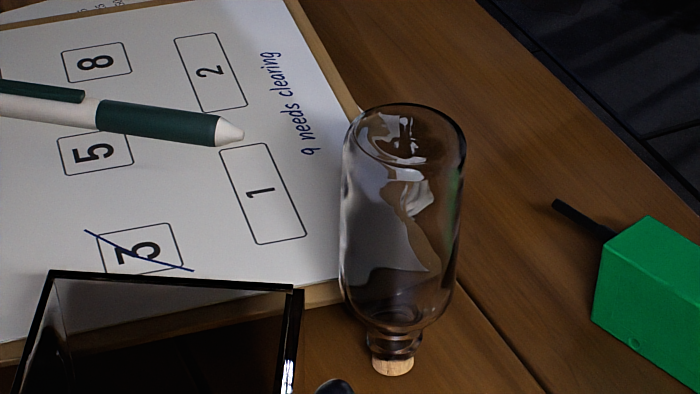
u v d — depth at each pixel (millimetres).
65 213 554
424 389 506
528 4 2586
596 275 556
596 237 535
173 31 660
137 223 550
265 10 677
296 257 537
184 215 555
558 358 520
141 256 535
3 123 600
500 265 560
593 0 2606
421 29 696
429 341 525
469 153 617
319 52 651
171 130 587
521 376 512
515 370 514
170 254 536
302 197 565
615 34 2514
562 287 550
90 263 531
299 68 638
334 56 675
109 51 646
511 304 542
